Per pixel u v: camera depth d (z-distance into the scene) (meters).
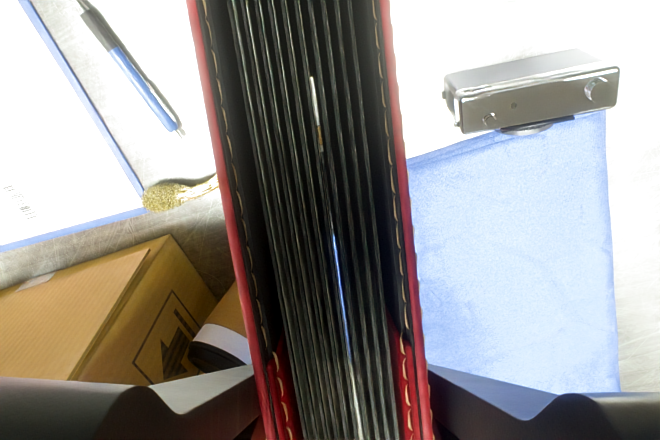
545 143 0.381
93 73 0.372
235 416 0.079
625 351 0.515
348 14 0.079
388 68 0.074
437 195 0.413
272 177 0.081
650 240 0.432
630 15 0.328
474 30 0.339
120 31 0.353
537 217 0.420
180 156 0.410
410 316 0.077
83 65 0.369
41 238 0.467
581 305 0.476
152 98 0.372
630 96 0.359
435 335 0.511
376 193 0.098
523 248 0.440
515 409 0.064
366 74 0.091
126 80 0.374
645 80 0.352
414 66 0.356
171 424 0.056
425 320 0.500
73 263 0.487
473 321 0.497
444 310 0.490
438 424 0.092
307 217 0.090
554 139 0.378
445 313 0.492
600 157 0.385
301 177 0.090
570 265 0.448
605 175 0.394
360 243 0.090
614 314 0.480
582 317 0.485
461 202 0.416
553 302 0.476
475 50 0.347
